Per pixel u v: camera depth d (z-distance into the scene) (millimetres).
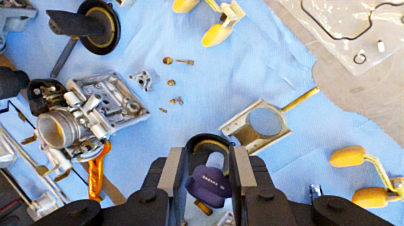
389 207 251
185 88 311
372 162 224
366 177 251
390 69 216
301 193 288
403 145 229
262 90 269
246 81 274
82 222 72
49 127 309
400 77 214
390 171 240
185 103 318
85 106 291
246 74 271
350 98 236
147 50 317
